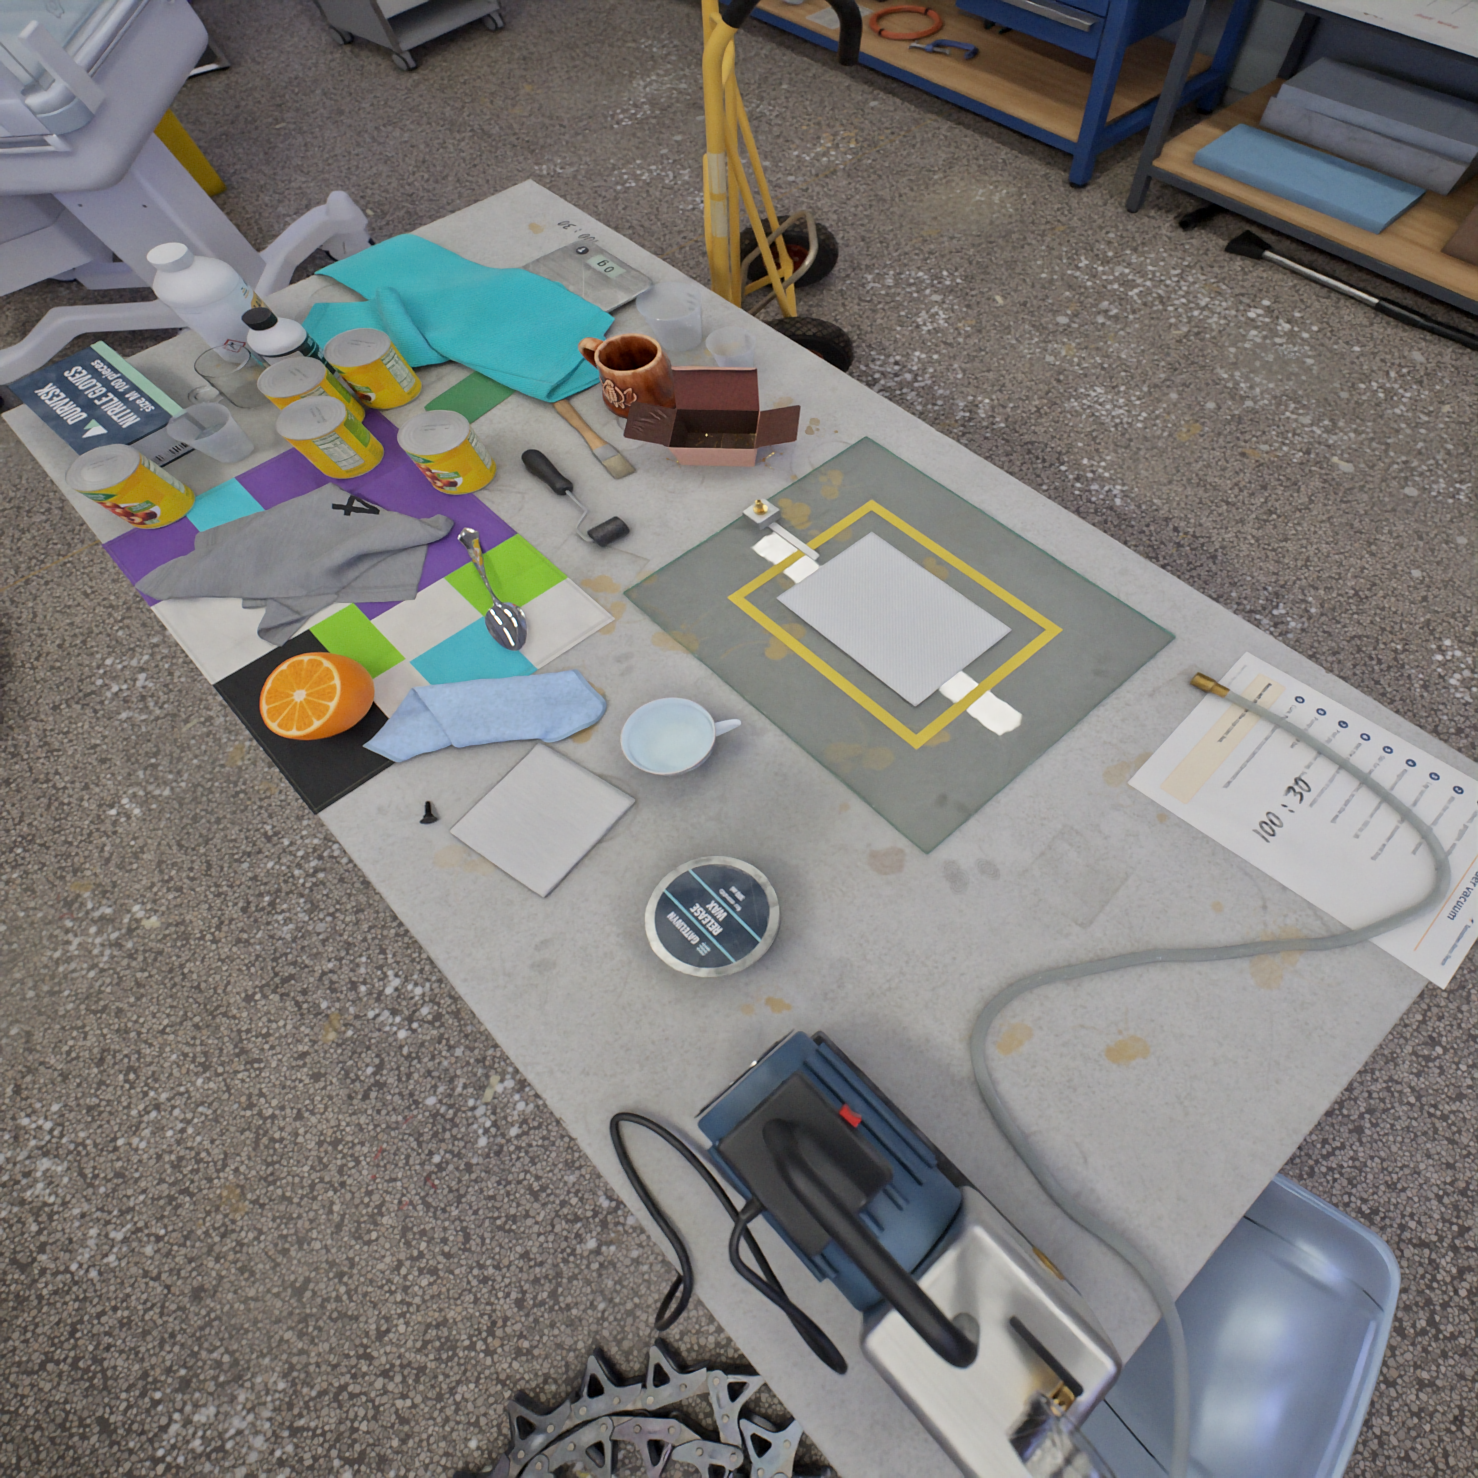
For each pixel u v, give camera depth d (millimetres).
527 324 1282
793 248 2422
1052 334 2412
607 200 2805
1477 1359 1245
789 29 3130
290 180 2914
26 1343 1299
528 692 966
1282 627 1895
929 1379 564
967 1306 584
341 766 940
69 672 1917
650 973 820
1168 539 2029
